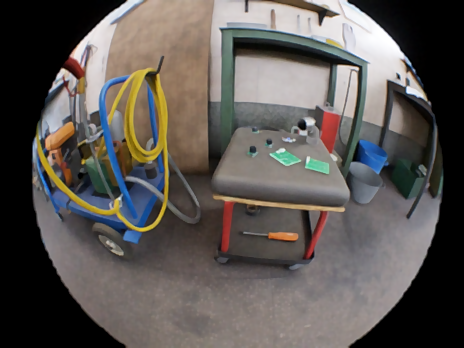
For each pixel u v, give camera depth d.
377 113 0.952
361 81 0.537
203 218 0.771
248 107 1.026
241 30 0.472
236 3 0.606
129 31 0.581
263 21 0.692
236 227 0.624
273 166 0.383
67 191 0.162
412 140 1.006
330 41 0.444
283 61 0.850
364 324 0.230
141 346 0.196
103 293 0.351
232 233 0.600
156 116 0.887
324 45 0.472
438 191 0.590
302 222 0.641
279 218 0.663
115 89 0.784
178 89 0.820
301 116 1.039
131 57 0.693
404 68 0.566
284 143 0.493
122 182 0.418
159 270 0.525
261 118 1.063
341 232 0.684
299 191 0.327
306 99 0.979
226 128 0.711
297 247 0.544
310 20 0.637
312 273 0.529
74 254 0.435
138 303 0.381
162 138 0.513
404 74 0.620
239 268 0.567
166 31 0.636
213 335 0.331
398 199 0.842
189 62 0.749
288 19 0.662
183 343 0.282
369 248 0.573
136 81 0.356
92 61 0.703
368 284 0.413
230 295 0.472
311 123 0.446
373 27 0.433
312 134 0.481
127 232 0.469
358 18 0.448
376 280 0.412
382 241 0.585
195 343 0.292
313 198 0.327
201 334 0.329
